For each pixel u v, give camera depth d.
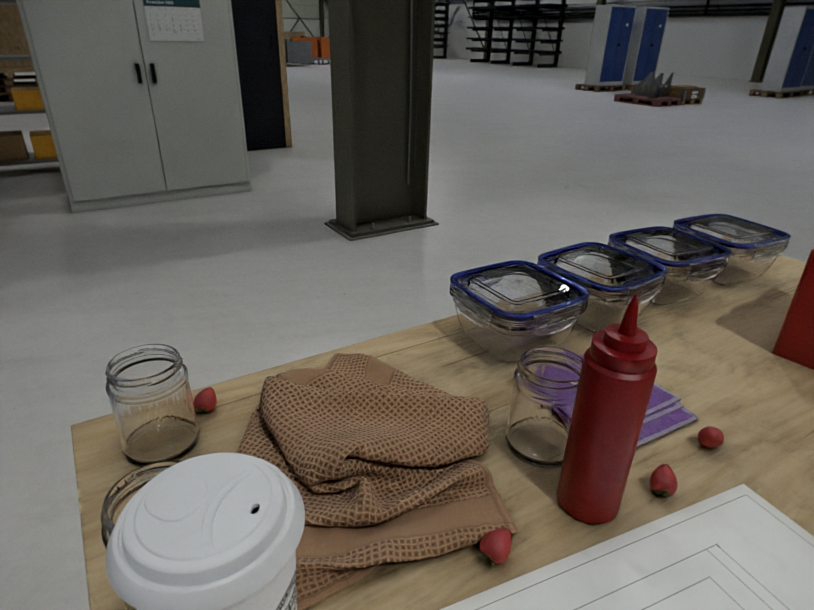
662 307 0.859
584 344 0.752
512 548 0.451
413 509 0.483
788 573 0.434
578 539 0.461
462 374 0.680
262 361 2.503
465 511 0.477
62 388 2.290
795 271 1.002
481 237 4.078
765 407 0.630
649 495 0.506
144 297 3.076
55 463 1.897
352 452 0.478
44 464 1.892
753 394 0.653
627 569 0.434
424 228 4.243
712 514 0.486
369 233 4.053
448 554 0.445
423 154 4.137
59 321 2.809
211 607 0.236
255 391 0.641
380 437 0.505
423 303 3.067
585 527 0.472
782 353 0.728
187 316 2.882
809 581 0.427
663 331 0.789
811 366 0.704
